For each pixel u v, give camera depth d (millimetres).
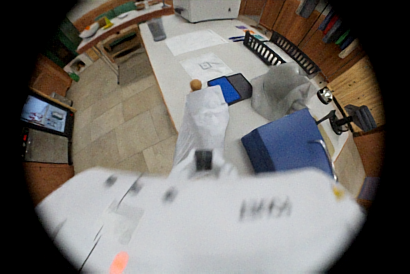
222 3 360
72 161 906
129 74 1308
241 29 428
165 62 327
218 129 218
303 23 1089
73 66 1333
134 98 1159
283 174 52
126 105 1131
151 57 342
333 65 1063
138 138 1003
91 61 1508
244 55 341
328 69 1197
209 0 331
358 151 896
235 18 472
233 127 250
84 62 1406
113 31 614
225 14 431
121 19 650
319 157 141
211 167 90
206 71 306
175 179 52
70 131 985
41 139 513
